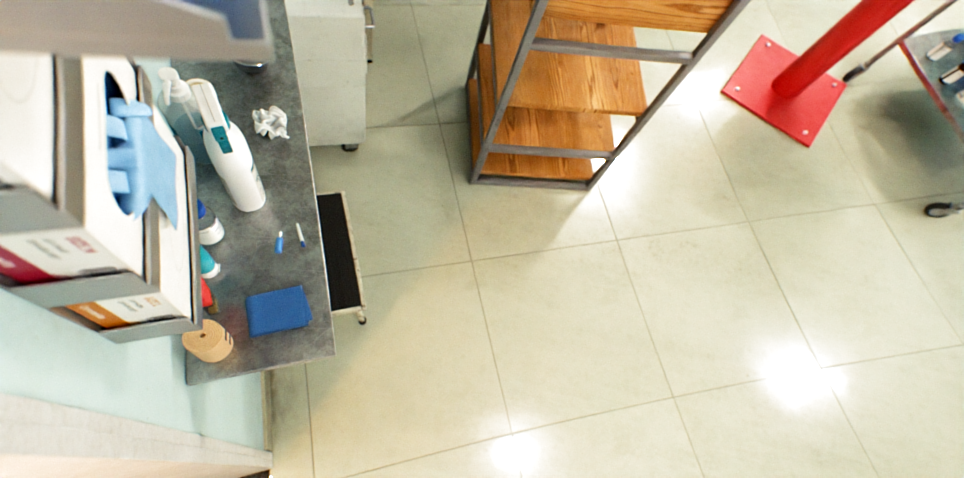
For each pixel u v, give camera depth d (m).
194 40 0.237
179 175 0.649
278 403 1.590
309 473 1.538
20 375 0.440
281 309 0.885
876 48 2.781
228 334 0.835
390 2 2.290
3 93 0.326
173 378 0.778
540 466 1.672
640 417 1.801
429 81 2.176
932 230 2.382
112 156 0.495
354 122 1.772
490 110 1.861
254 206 0.935
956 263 2.333
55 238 0.393
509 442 1.680
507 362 1.778
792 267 2.174
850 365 2.047
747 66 2.558
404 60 2.189
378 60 2.161
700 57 1.458
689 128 2.363
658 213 2.151
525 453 1.677
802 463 1.859
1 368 0.420
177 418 0.778
